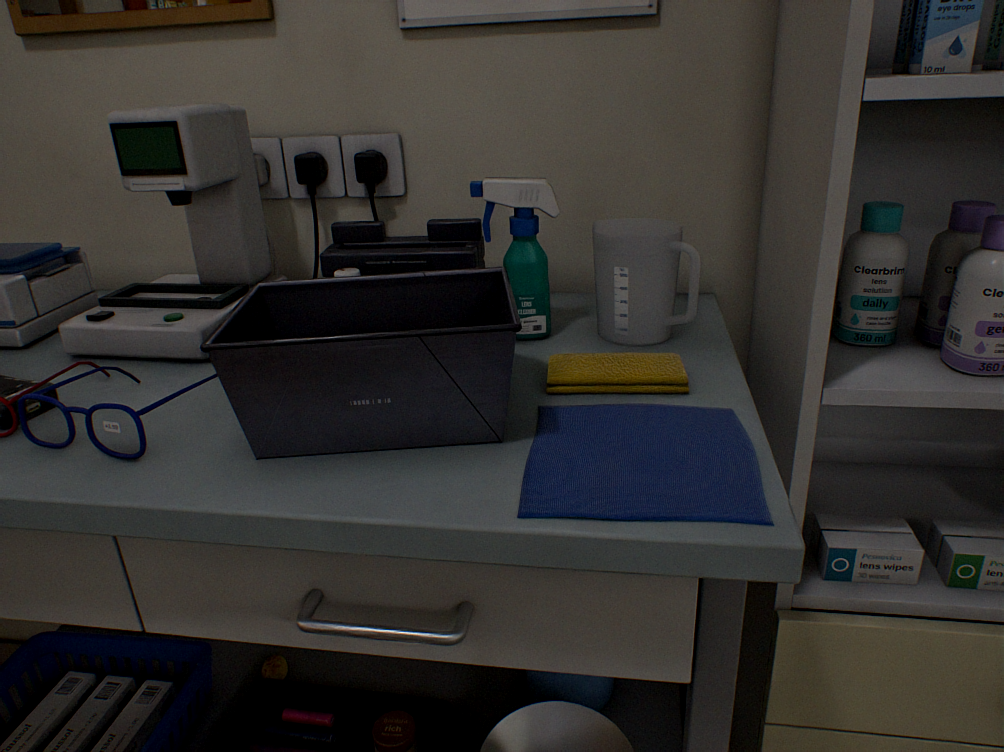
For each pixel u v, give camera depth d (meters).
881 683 0.782
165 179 0.790
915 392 0.670
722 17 0.842
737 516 0.497
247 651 1.140
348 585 0.581
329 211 1.011
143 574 0.614
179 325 0.797
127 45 0.964
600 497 0.526
